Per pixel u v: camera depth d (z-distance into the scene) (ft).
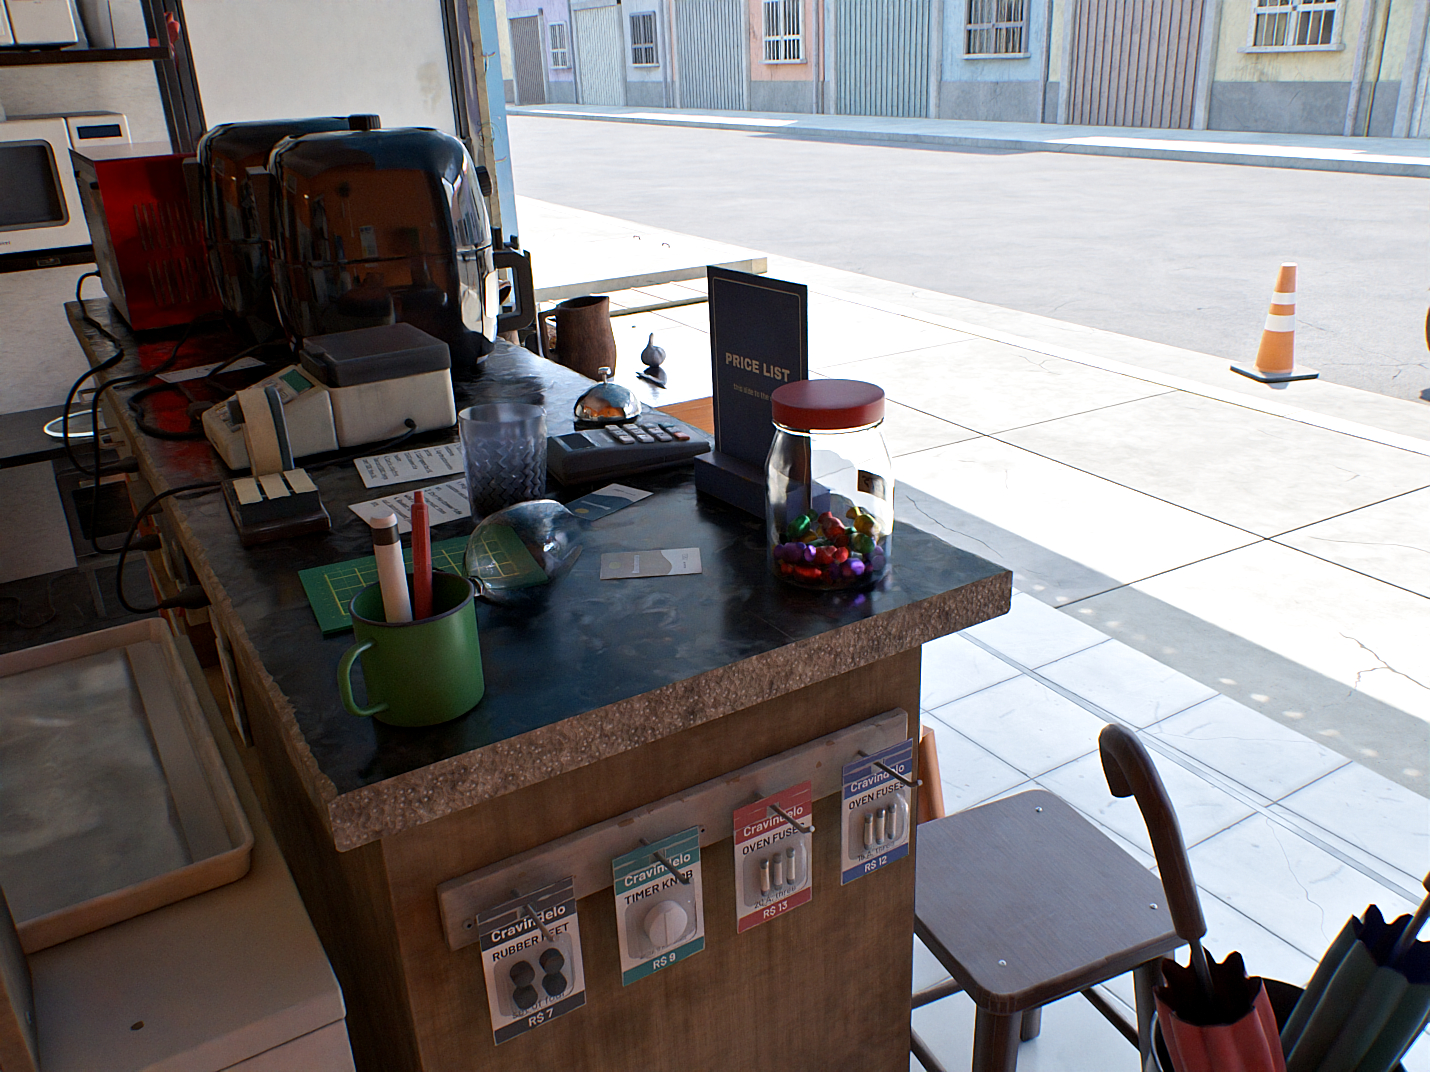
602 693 2.645
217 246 5.684
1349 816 7.266
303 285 4.940
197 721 3.414
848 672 3.055
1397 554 10.758
